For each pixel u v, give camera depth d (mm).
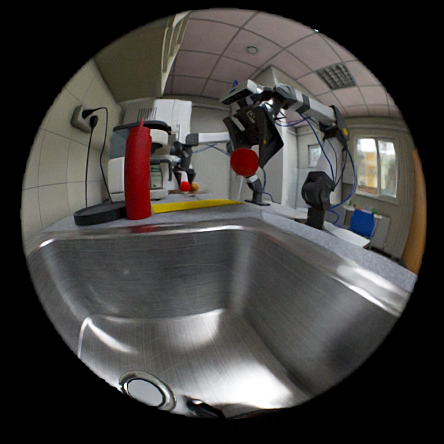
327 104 1302
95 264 114
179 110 1050
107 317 117
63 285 62
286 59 640
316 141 2403
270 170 1438
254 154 224
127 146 167
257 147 1602
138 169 185
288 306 106
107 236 124
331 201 1825
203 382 59
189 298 182
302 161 2995
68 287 72
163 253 157
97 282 115
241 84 156
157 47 113
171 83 1288
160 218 220
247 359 101
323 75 647
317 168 300
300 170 3115
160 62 207
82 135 198
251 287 176
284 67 822
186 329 156
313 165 2653
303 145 2830
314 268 87
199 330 158
